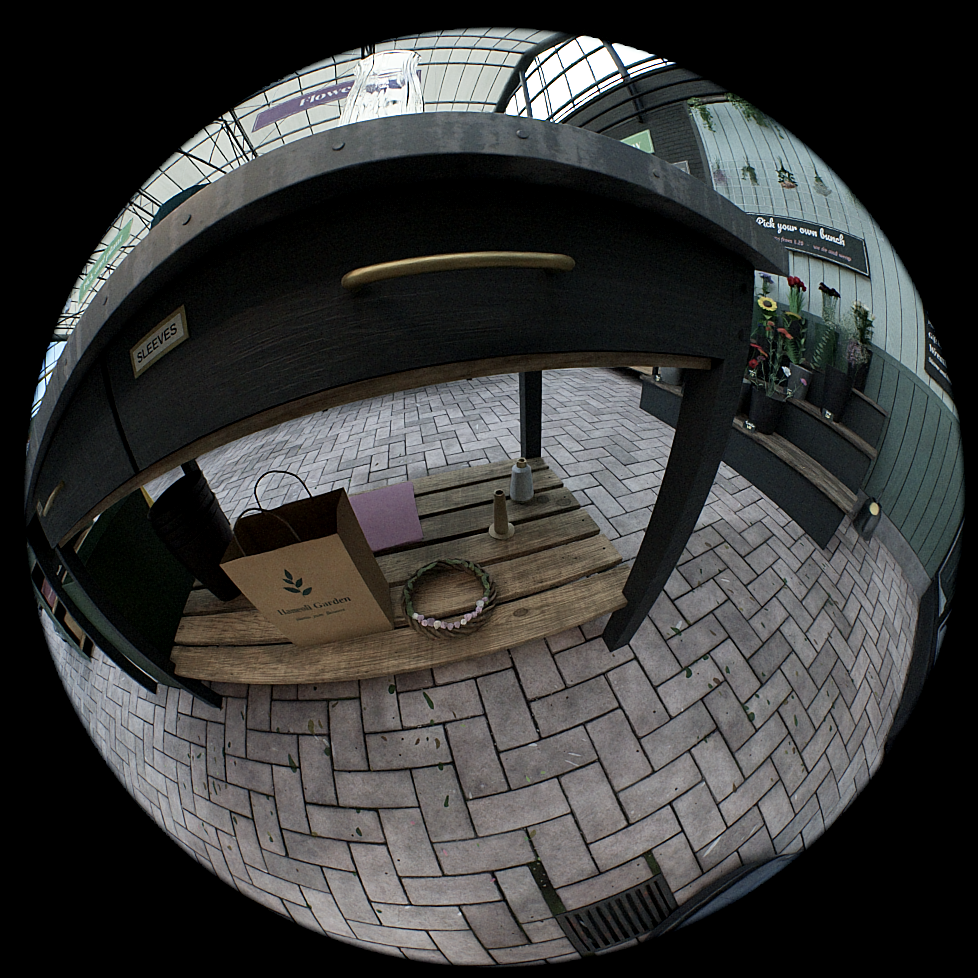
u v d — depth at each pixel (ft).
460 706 1.972
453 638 1.725
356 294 0.468
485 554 2.342
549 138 0.240
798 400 3.215
